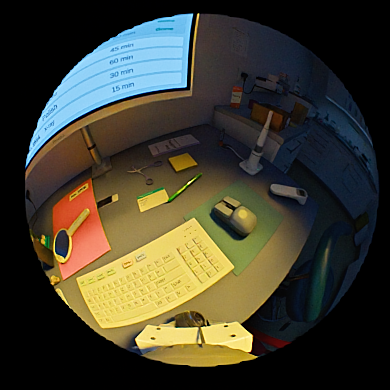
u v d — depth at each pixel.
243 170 0.441
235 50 0.380
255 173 0.431
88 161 0.393
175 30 0.078
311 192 1.448
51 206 0.261
